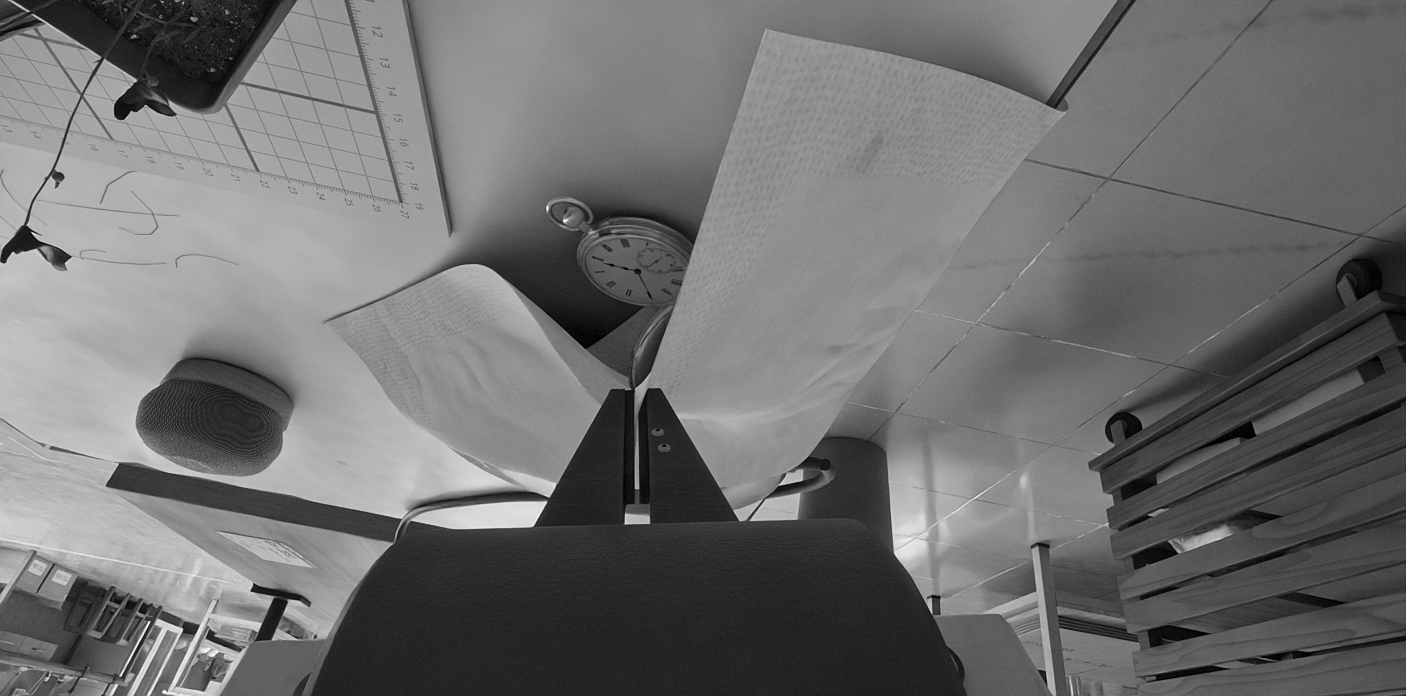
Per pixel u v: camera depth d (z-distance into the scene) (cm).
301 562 81.9
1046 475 199.4
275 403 40.3
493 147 22.6
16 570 575.7
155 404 37.3
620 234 23.8
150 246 30.6
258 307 33.6
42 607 697.3
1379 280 112.8
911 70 15.4
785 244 16.6
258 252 29.7
